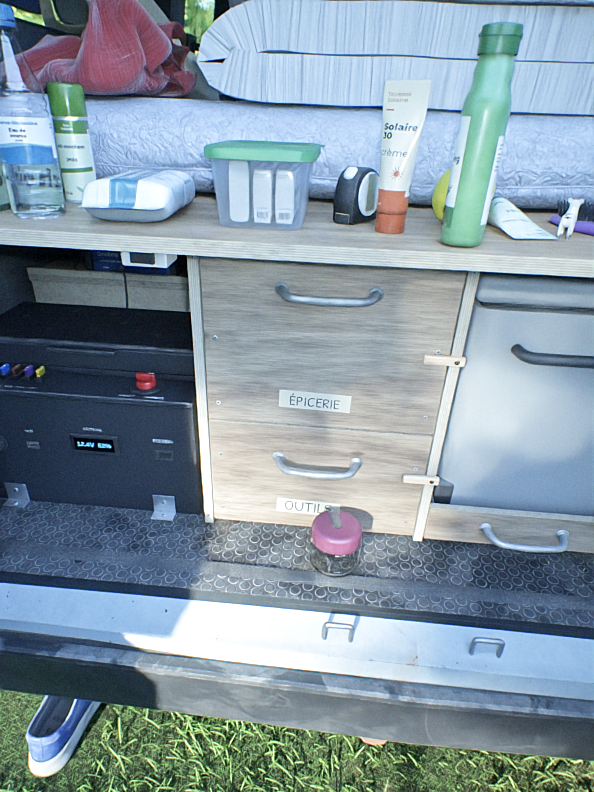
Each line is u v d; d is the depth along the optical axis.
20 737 1.026
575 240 0.618
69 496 0.937
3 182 0.650
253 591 0.787
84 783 0.960
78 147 0.699
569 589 0.812
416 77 0.745
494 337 0.758
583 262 0.534
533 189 0.756
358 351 0.725
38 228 0.576
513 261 0.540
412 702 0.729
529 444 0.844
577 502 0.893
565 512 0.906
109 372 0.886
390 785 0.973
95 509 0.936
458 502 0.916
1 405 0.849
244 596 0.787
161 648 0.777
